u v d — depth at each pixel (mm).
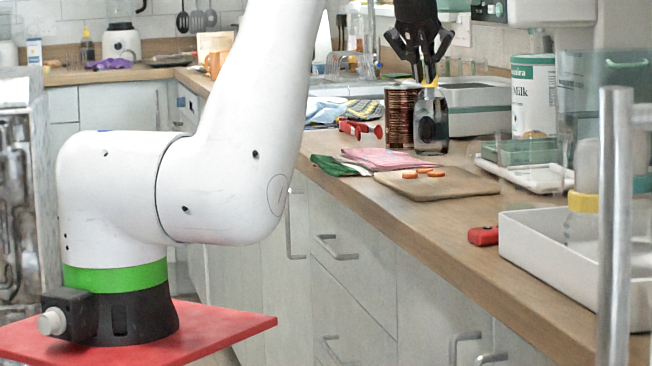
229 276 3488
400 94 2169
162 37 5109
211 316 1545
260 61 1388
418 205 1660
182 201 1346
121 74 4485
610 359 754
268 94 1370
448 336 1458
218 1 5140
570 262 1145
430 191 1696
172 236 1388
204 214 1337
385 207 1654
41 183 3696
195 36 5126
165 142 1381
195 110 3953
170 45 5107
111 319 1422
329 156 2034
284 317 2603
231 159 1334
